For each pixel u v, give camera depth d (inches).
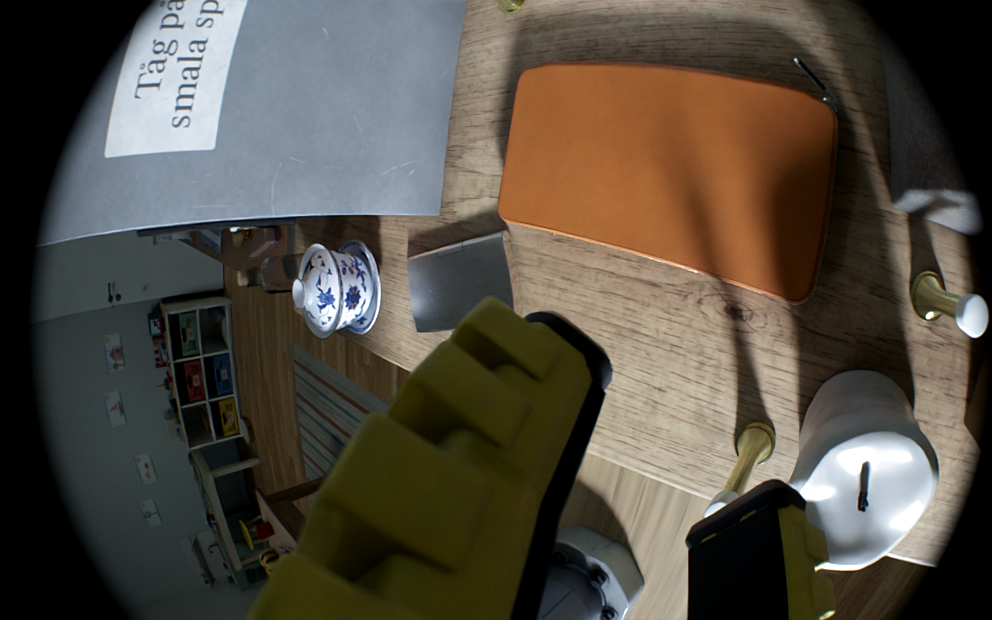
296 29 7.70
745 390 8.37
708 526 2.70
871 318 6.38
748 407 8.36
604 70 8.25
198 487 120.50
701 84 7.05
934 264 5.21
